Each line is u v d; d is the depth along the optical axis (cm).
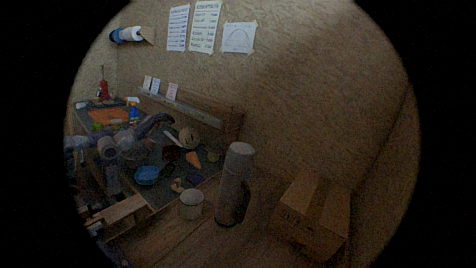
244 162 41.8
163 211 52.7
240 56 79.8
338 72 59.1
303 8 58.6
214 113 79.8
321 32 58.1
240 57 80.0
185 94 87.8
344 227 42.9
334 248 41.5
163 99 93.3
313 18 57.9
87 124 101.3
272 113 78.7
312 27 59.2
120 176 68.0
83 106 125.8
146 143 86.0
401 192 32.1
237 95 86.8
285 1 61.2
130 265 32.7
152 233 44.5
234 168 42.4
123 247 37.8
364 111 57.6
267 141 84.2
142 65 130.4
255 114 83.9
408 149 36.3
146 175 71.2
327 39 57.7
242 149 42.9
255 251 46.7
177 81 110.1
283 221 49.8
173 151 91.2
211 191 67.0
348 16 50.9
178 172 79.4
